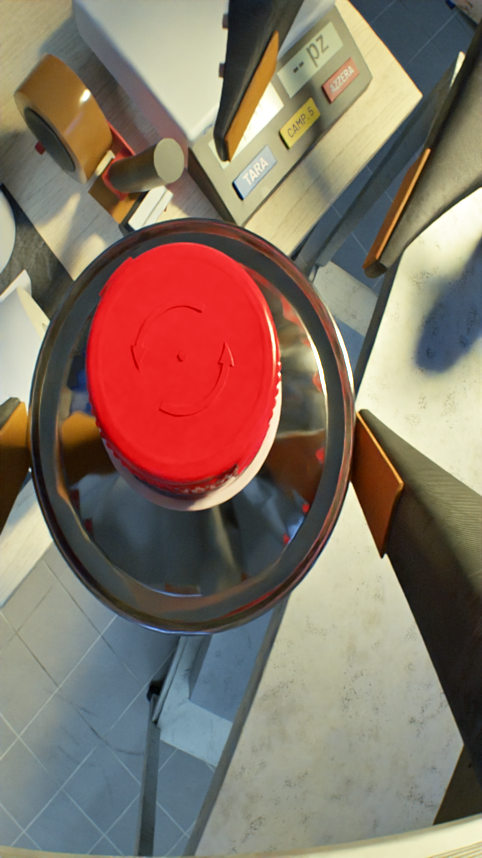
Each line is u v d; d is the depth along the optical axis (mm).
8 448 92
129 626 1363
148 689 1324
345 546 515
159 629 97
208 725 1165
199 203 536
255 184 505
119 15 461
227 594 102
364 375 529
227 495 82
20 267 503
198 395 66
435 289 547
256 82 109
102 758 1330
